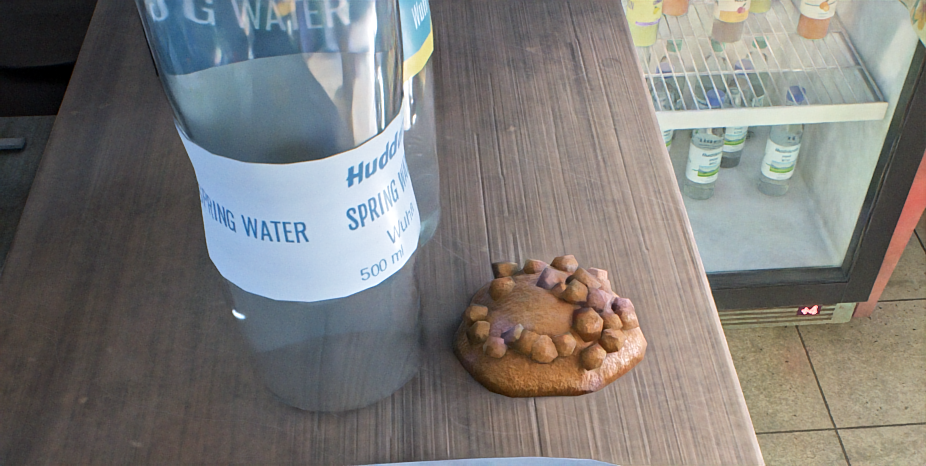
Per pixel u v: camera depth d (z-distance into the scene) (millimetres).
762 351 1930
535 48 489
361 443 330
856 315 1989
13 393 342
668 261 390
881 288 1932
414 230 302
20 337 360
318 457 326
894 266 1886
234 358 354
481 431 334
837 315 1920
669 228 402
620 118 452
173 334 361
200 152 261
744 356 1921
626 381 349
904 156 1605
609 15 510
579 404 342
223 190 269
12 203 827
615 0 520
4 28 1053
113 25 499
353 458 326
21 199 831
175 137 439
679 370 352
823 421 1817
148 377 348
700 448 330
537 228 402
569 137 442
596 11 513
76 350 356
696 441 332
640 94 464
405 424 335
